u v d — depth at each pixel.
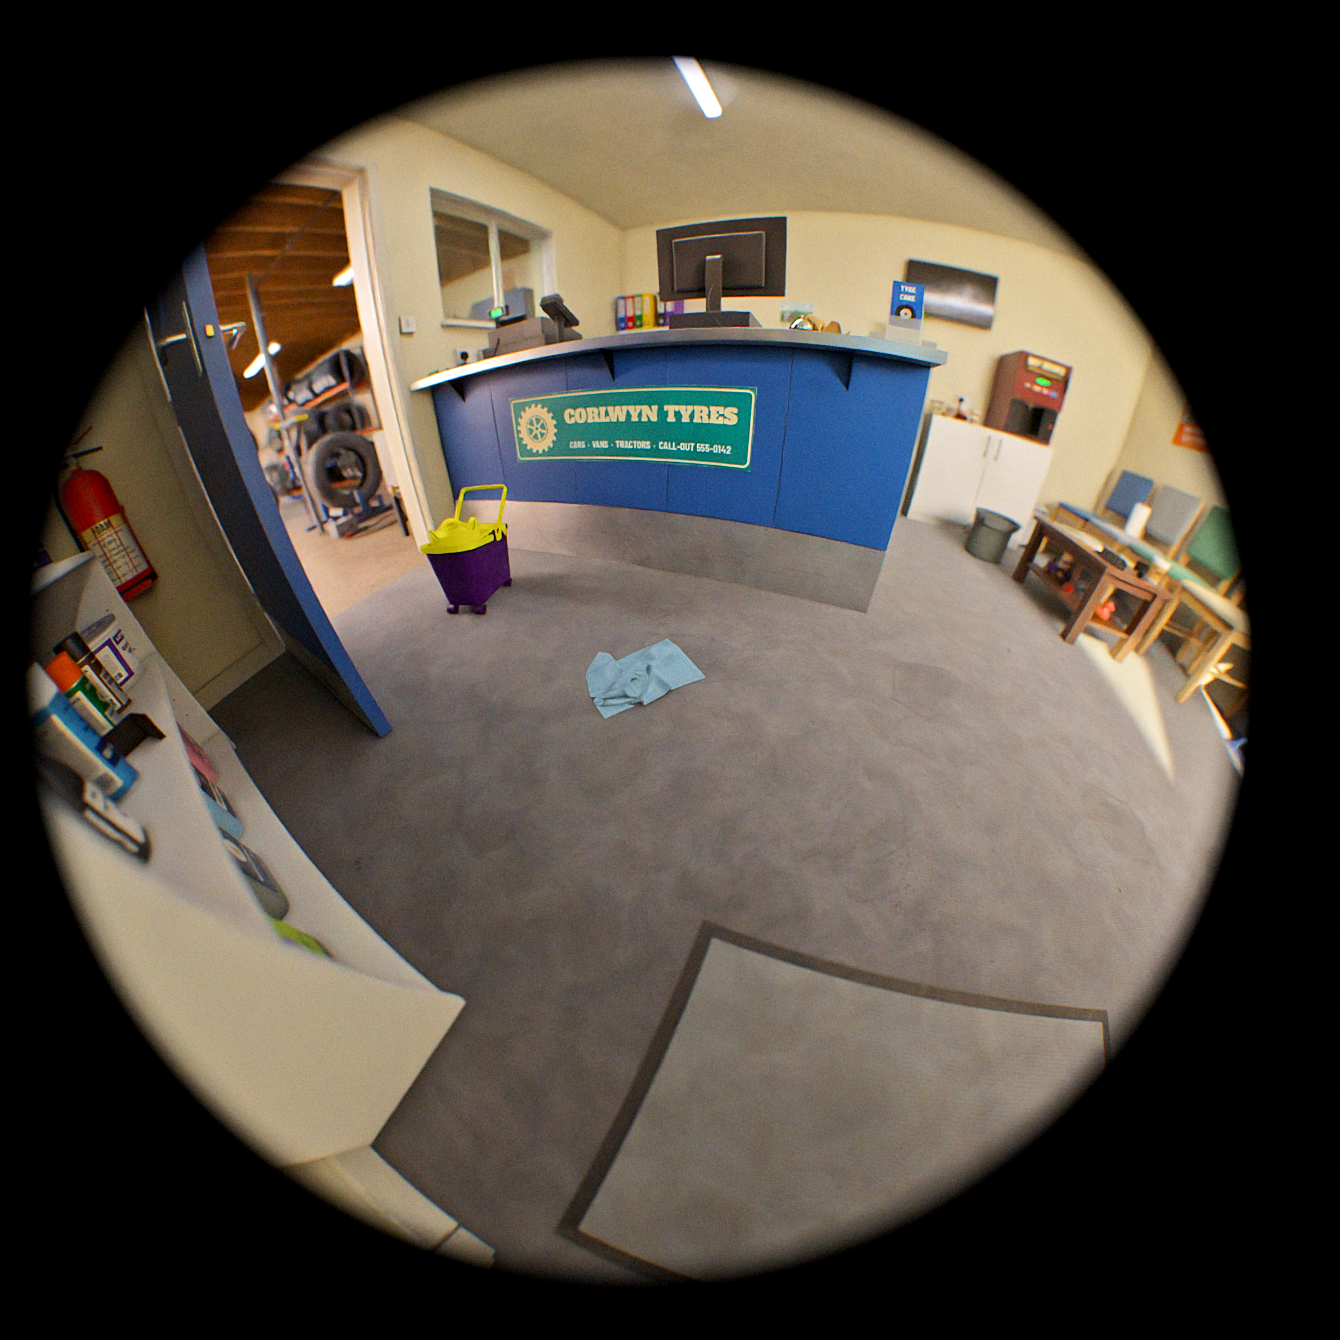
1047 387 1.405
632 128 0.926
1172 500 1.026
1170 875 0.397
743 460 1.216
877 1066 0.353
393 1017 0.318
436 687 1.080
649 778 0.824
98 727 0.298
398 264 1.055
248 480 0.457
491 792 0.798
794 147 0.963
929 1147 0.237
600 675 1.092
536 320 1.277
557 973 0.515
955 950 0.468
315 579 1.909
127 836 0.203
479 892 0.621
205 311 0.260
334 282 1.947
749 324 0.960
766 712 0.966
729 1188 0.253
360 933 0.466
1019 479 1.860
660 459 1.342
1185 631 0.953
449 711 0.999
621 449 1.378
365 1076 0.270
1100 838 0.540
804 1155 0.274
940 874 0.585
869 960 0.491
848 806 0.735
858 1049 0.380
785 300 2.178
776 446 1.136
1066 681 0.990
